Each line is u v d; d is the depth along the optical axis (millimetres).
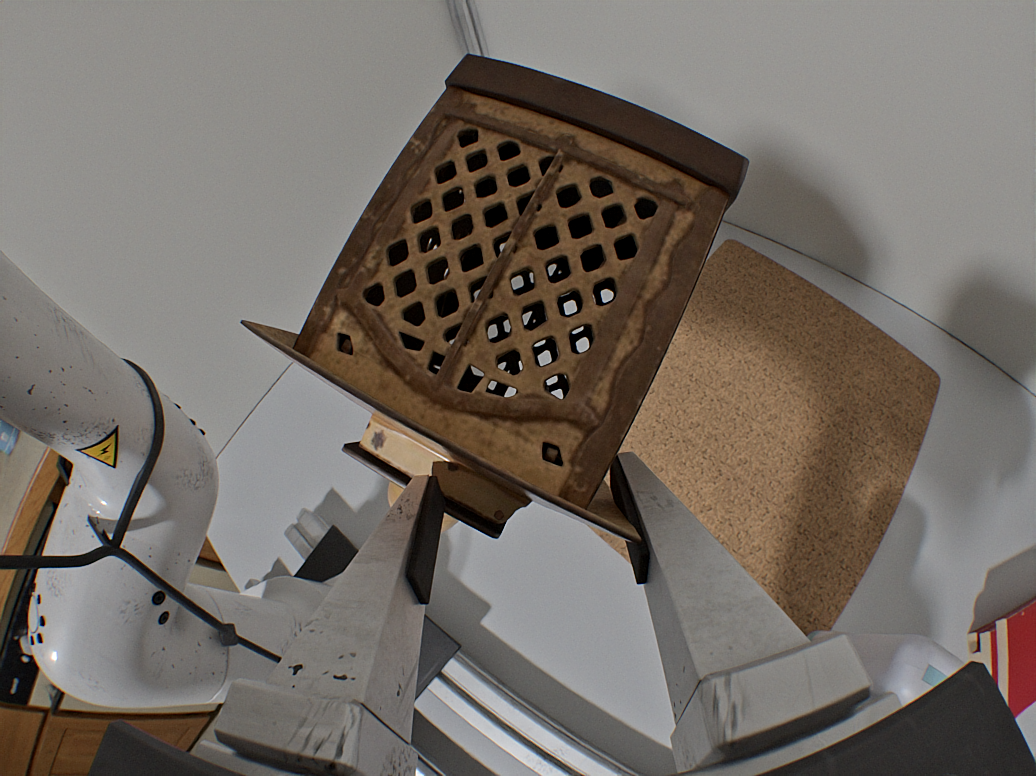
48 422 76
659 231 85
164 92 260
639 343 85
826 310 444
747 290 482
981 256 282
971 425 323
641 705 295
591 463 83
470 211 89
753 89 363
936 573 267
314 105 413
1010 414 306
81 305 287
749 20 294
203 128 320
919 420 347
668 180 85
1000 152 188
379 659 56
